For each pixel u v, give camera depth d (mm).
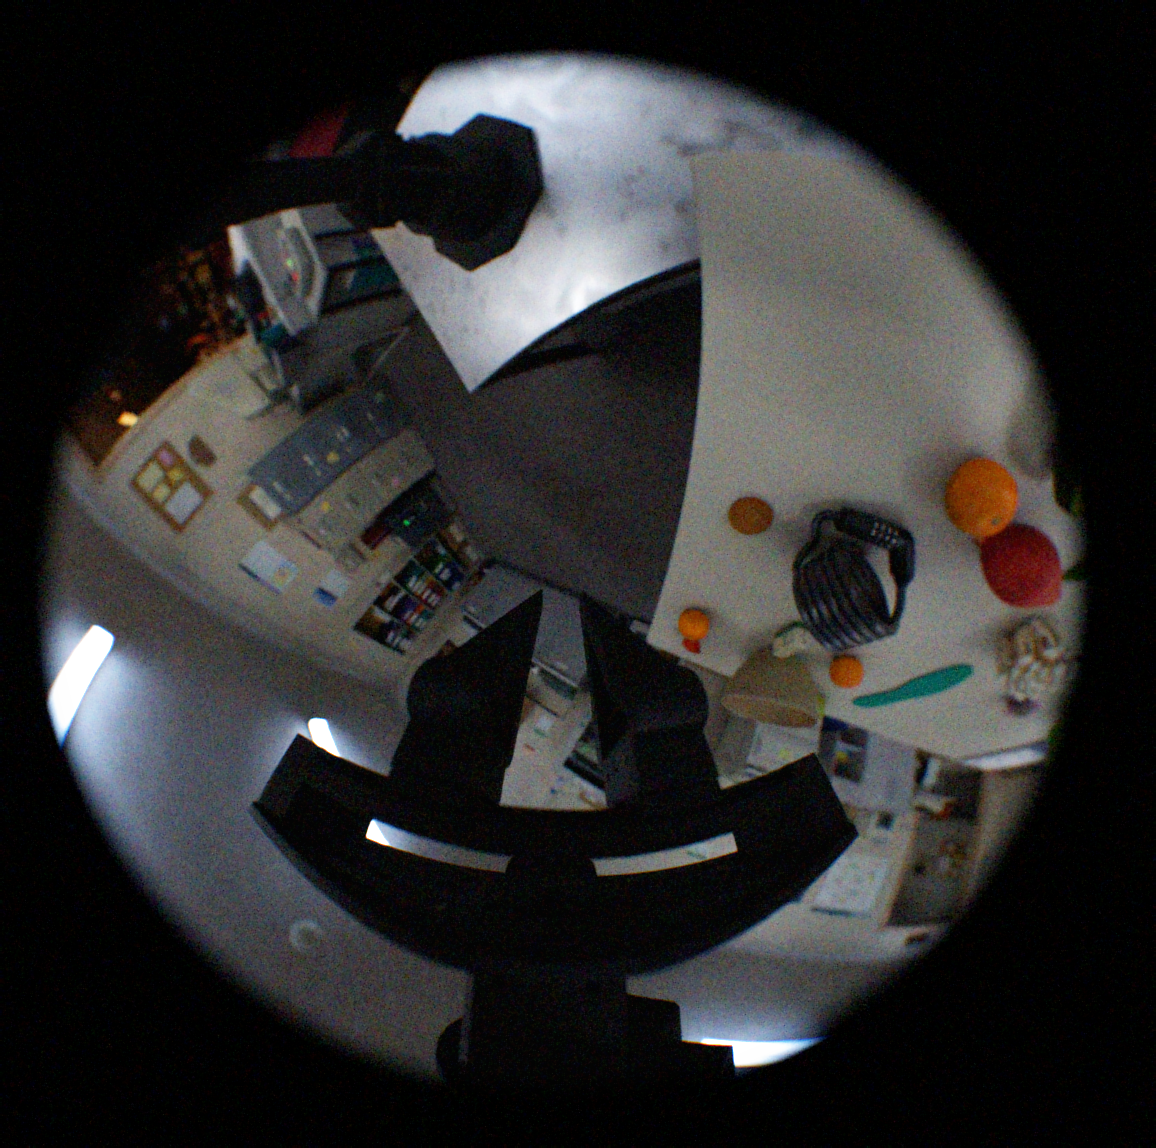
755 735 1134
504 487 1662
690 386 566
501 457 1397
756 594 264
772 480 155
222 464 624
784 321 62
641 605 1931
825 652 237
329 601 1816
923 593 83
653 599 1750
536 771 1874
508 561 2926
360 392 1085
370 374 1191
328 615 1831
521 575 2727
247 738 507
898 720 168
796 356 74
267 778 454
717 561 270
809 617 143
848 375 58
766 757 1014
